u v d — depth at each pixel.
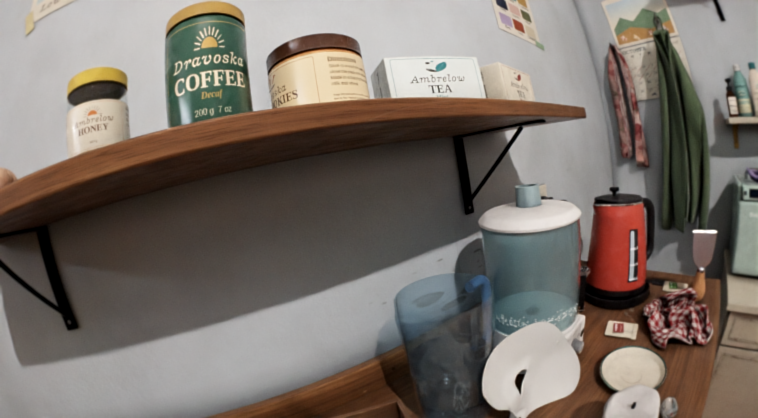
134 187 0.212
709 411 0.366
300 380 0.415
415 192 0.505
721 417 0.310
